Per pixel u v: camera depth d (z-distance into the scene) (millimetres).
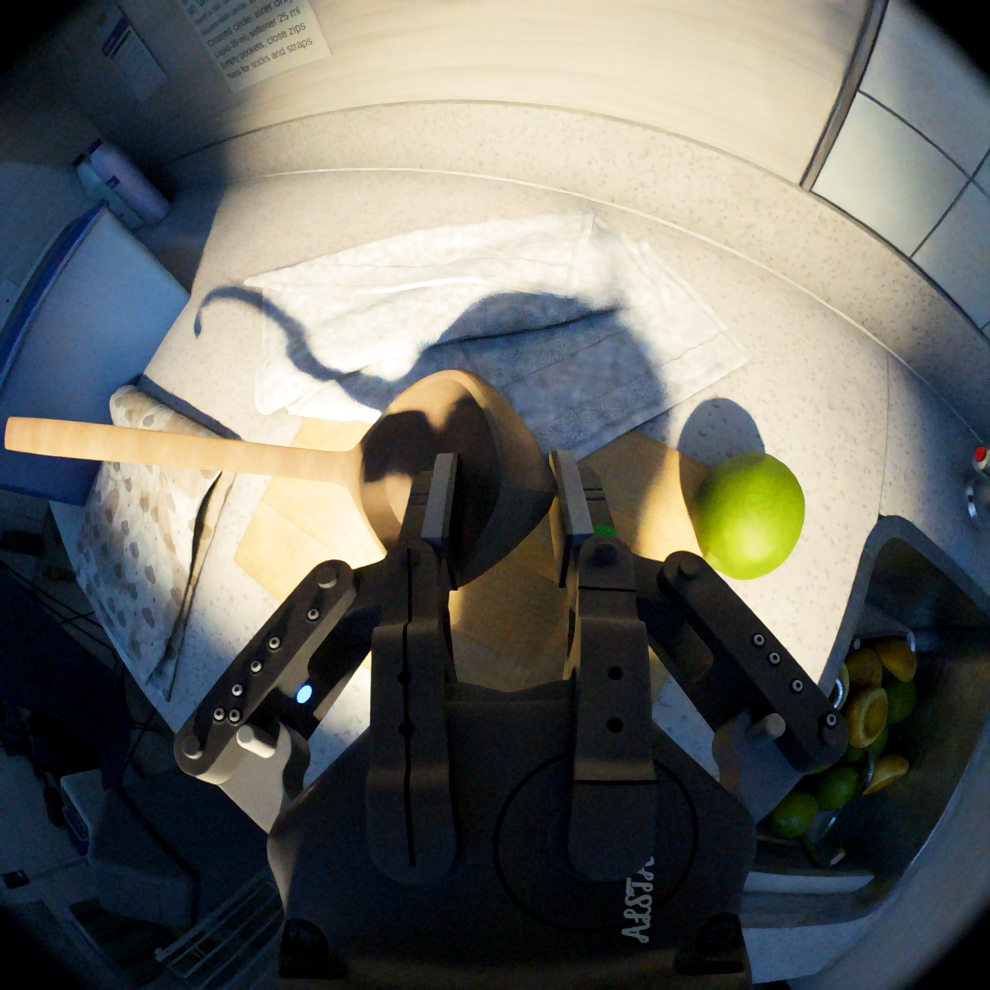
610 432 224
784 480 153
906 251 134
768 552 151
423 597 76
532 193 295
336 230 319
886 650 260
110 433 118
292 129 294
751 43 82
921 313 158
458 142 275
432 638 63
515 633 210
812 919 105
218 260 350
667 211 257
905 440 198
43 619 751
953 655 203
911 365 205
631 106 184
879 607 304
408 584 78
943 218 85
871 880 117
